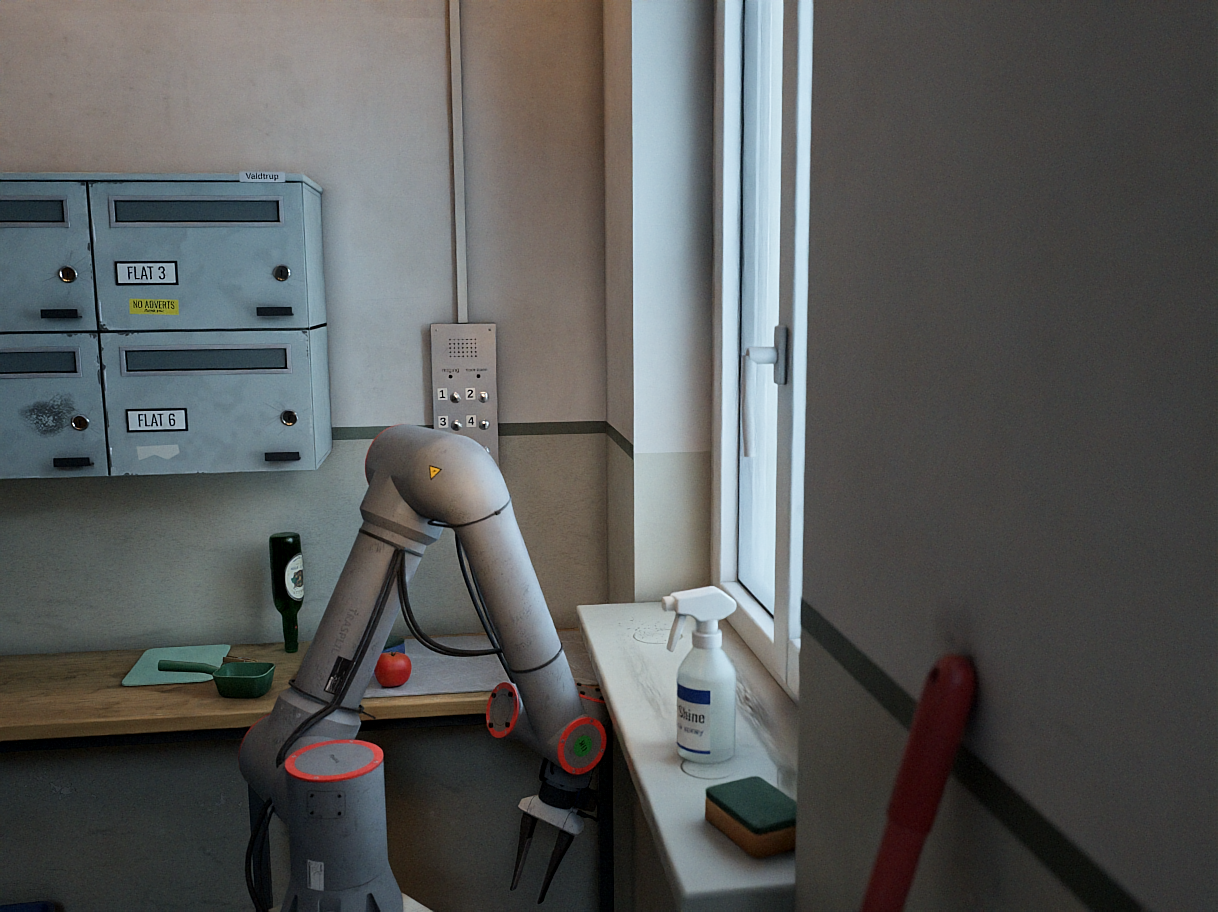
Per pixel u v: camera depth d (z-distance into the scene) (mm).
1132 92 455
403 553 1462
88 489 2040
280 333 1802
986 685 600
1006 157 561
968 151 603
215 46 1956
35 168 1945
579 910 2301
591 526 2181
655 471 1822
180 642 2105
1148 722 457
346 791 1297
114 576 2070
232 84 1969
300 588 2043
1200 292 417
